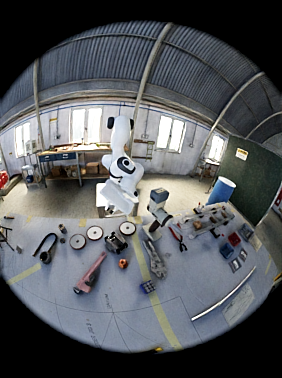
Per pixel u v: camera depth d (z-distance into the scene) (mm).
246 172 1523
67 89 1045
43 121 1482
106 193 464
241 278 248
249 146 1334
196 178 3643
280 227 1195
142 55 780
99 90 1343
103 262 389
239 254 412
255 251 383
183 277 354
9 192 1187
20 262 149
